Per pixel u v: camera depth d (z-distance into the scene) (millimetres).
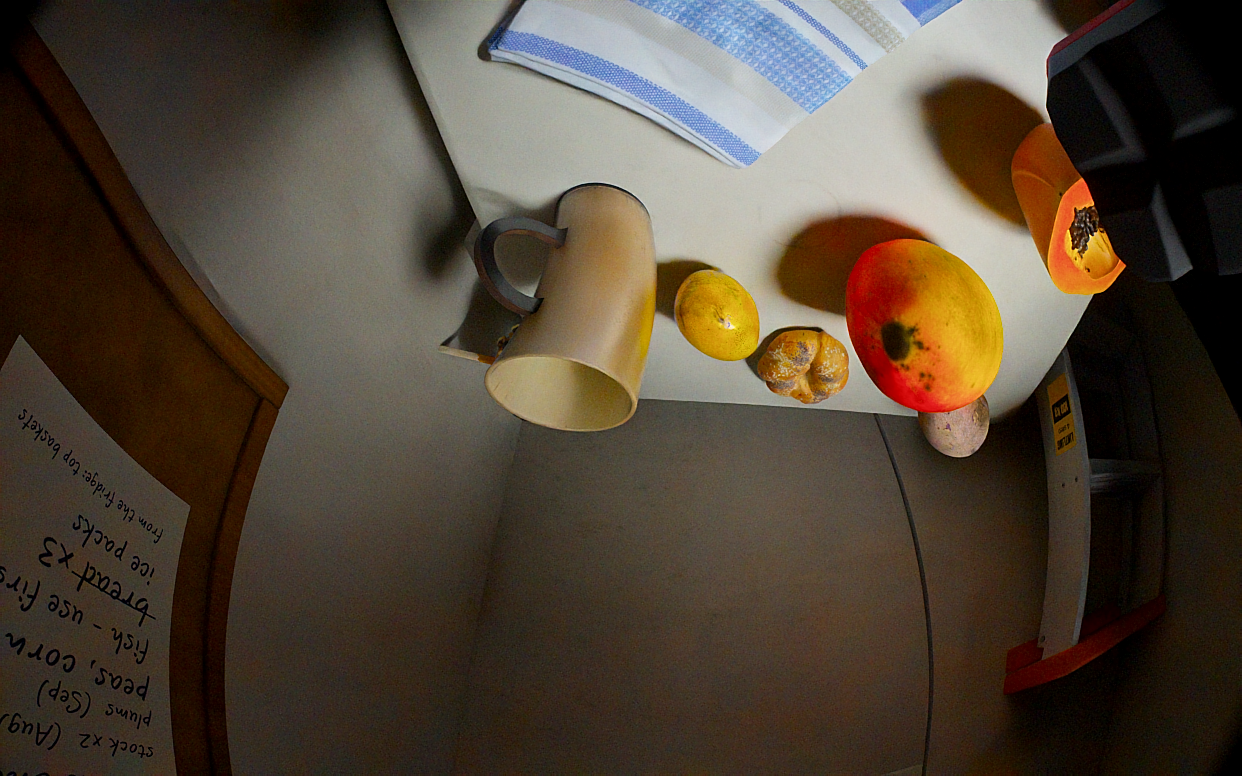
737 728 395
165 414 129
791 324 365
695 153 241
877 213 241
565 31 158
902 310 211
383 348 330
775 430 552
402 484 367
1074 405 262
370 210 284
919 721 331
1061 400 292
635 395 231
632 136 238
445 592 434
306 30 129
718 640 450
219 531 165
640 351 239
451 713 422
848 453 519
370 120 248
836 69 144
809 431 543
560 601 500
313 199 222
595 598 496
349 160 243
